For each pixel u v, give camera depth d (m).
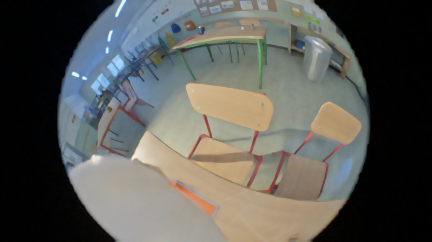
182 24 2.059
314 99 0.861
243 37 0.668
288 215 0.128
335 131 0.184
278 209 0.156
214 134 1.056
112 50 3.312
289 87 1.073
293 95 0.998
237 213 0.188
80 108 1.596
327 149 0.539
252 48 1.878
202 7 1.375
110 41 1.874
